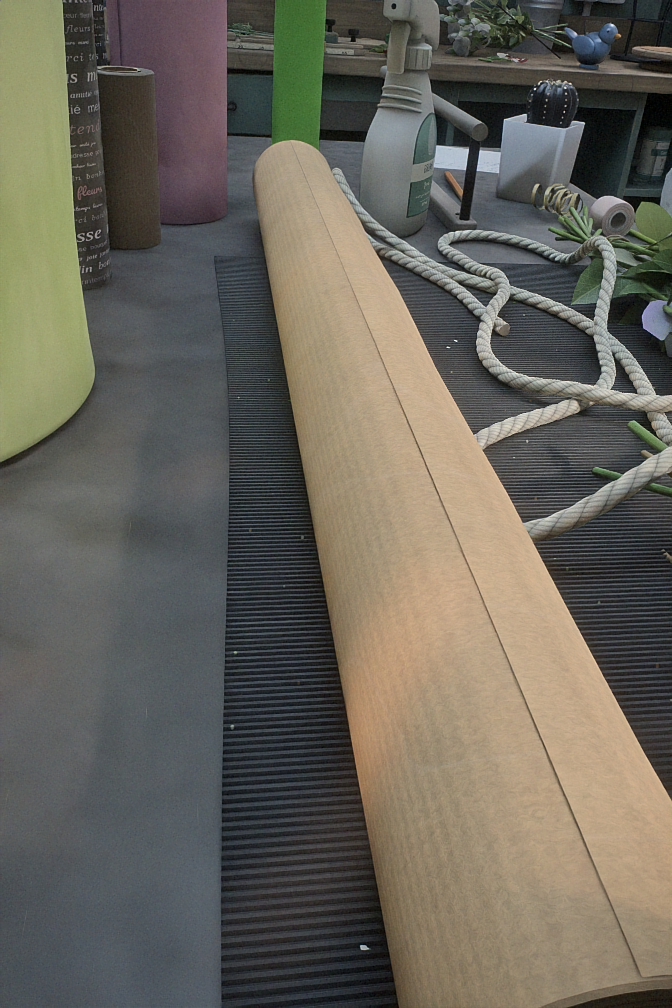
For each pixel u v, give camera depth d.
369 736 0.214
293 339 0.424
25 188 0.366
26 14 0.342
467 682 0.201
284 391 0.489
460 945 0.157
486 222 0.862
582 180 2.557
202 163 0.761
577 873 0.158
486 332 0.561
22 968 0.209
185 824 0.246
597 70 2.185
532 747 0.183
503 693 0.196
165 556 0.354
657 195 2.366
